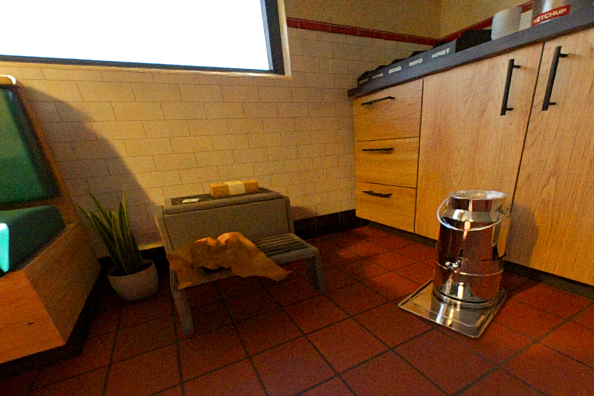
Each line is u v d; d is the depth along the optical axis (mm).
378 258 1152
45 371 654
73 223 923
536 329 678
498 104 778
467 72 827
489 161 839
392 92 1088
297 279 1019
